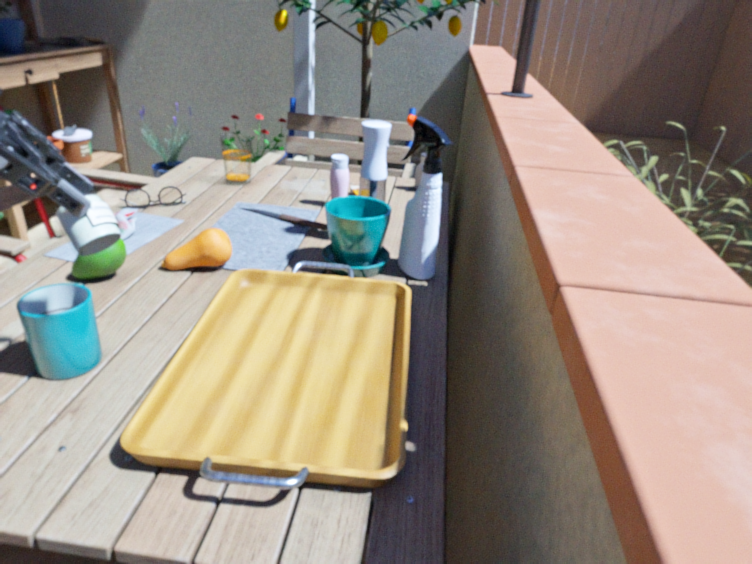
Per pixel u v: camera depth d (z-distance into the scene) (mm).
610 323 437
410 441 624
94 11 3078
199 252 932
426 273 970
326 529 515
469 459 1070
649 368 385
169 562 483
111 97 3118
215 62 3123
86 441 594
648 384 368
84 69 3237
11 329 769
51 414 627
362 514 532
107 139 3422
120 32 3113
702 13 5326
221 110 3247
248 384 688
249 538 502
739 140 4923
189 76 3178
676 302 476
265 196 1337
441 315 876
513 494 637
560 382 494
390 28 2927
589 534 379
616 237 603
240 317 825
